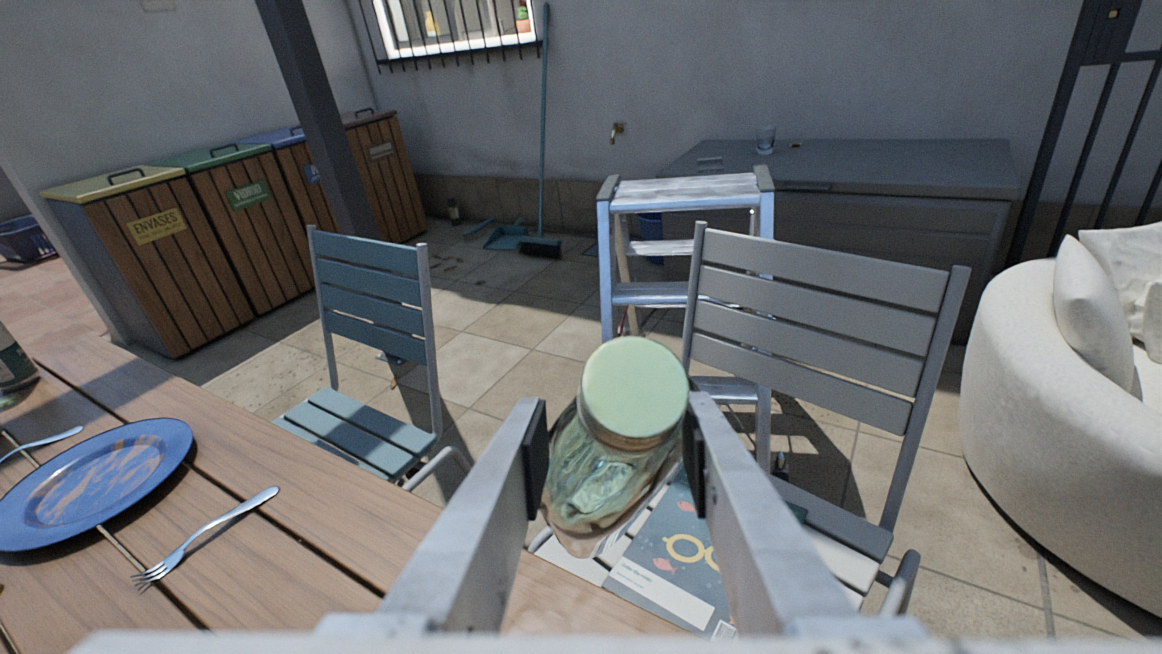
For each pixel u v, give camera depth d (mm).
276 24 1633
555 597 455
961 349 1824
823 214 1867
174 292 2405
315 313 2747
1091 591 1097
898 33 2011
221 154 2547
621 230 1527
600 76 2724
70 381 902
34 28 2243
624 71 2644
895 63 2059
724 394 1343
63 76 2341
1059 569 1144
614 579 775
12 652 486
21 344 2891
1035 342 1137
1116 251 1272
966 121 2030
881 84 2115
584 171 3052
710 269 919
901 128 2150
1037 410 1081
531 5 2657
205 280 2505
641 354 140
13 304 3463
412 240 3536
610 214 1350
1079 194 1958
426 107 3459
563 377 1982
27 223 4555
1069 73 1539
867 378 776
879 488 1381
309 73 1717
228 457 673
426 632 66
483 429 1786
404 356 1120
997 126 1989
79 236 2299
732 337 918
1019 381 1117
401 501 571
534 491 137
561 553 829
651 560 793
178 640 51
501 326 2377
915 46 2003
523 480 133
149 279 2332
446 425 1829
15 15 2191
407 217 3454
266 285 2752
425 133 3576
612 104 2763
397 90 3522
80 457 693
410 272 1036
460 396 1963
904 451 759
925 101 2067
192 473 655
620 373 138
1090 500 1021
